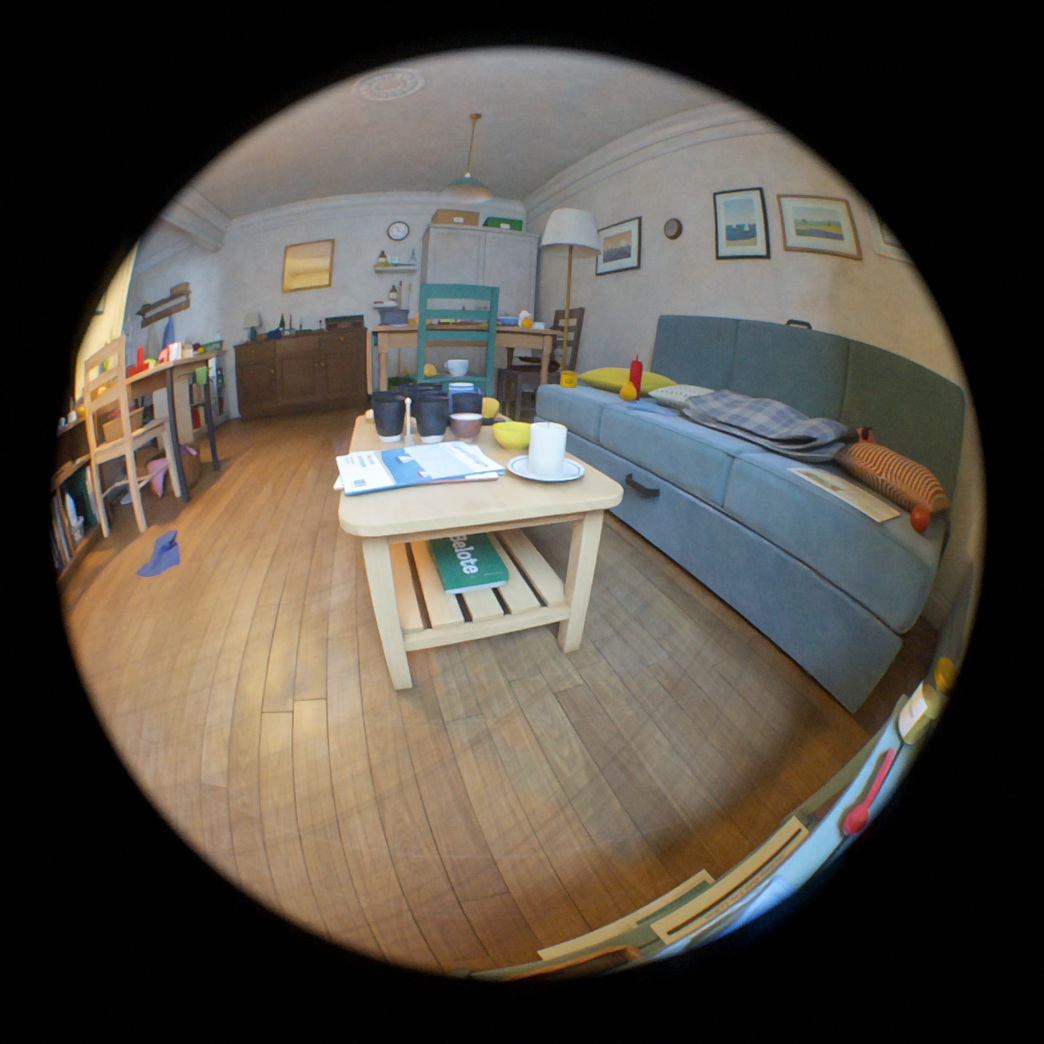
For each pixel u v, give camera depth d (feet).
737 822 1.292
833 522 1.924
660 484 3.700
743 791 1.486
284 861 0.927
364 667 2.388
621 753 1.879
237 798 1.181
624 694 2.308
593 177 7.788
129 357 7.686
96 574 2.372
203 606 2.611
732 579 2.896
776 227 3.745
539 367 9.110
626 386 4.777
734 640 2.748
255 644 2.375
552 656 2.640
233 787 1.239
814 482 2.145
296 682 2.145
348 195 9.178
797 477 2.284
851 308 3.113
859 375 2.969
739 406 3.522
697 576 3.310
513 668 2.518
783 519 2.346
